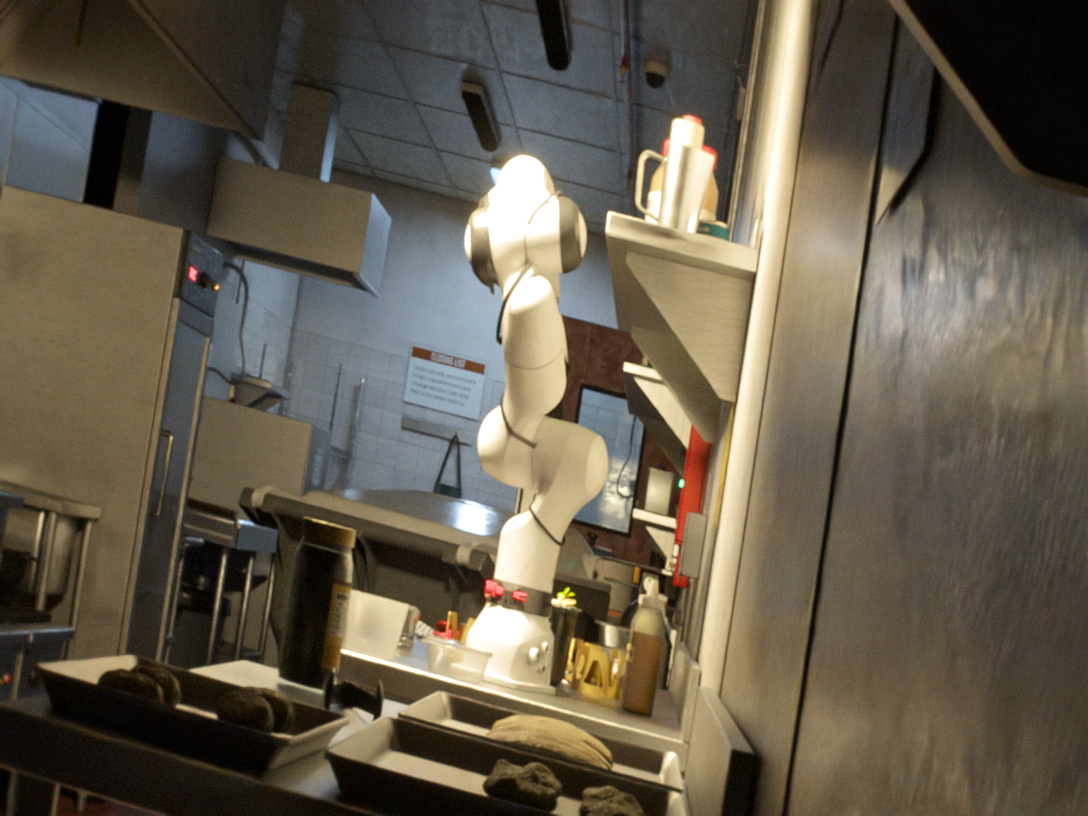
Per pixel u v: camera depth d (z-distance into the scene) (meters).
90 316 7.412
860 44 1.639
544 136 11.205
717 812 1.635
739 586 2.432
